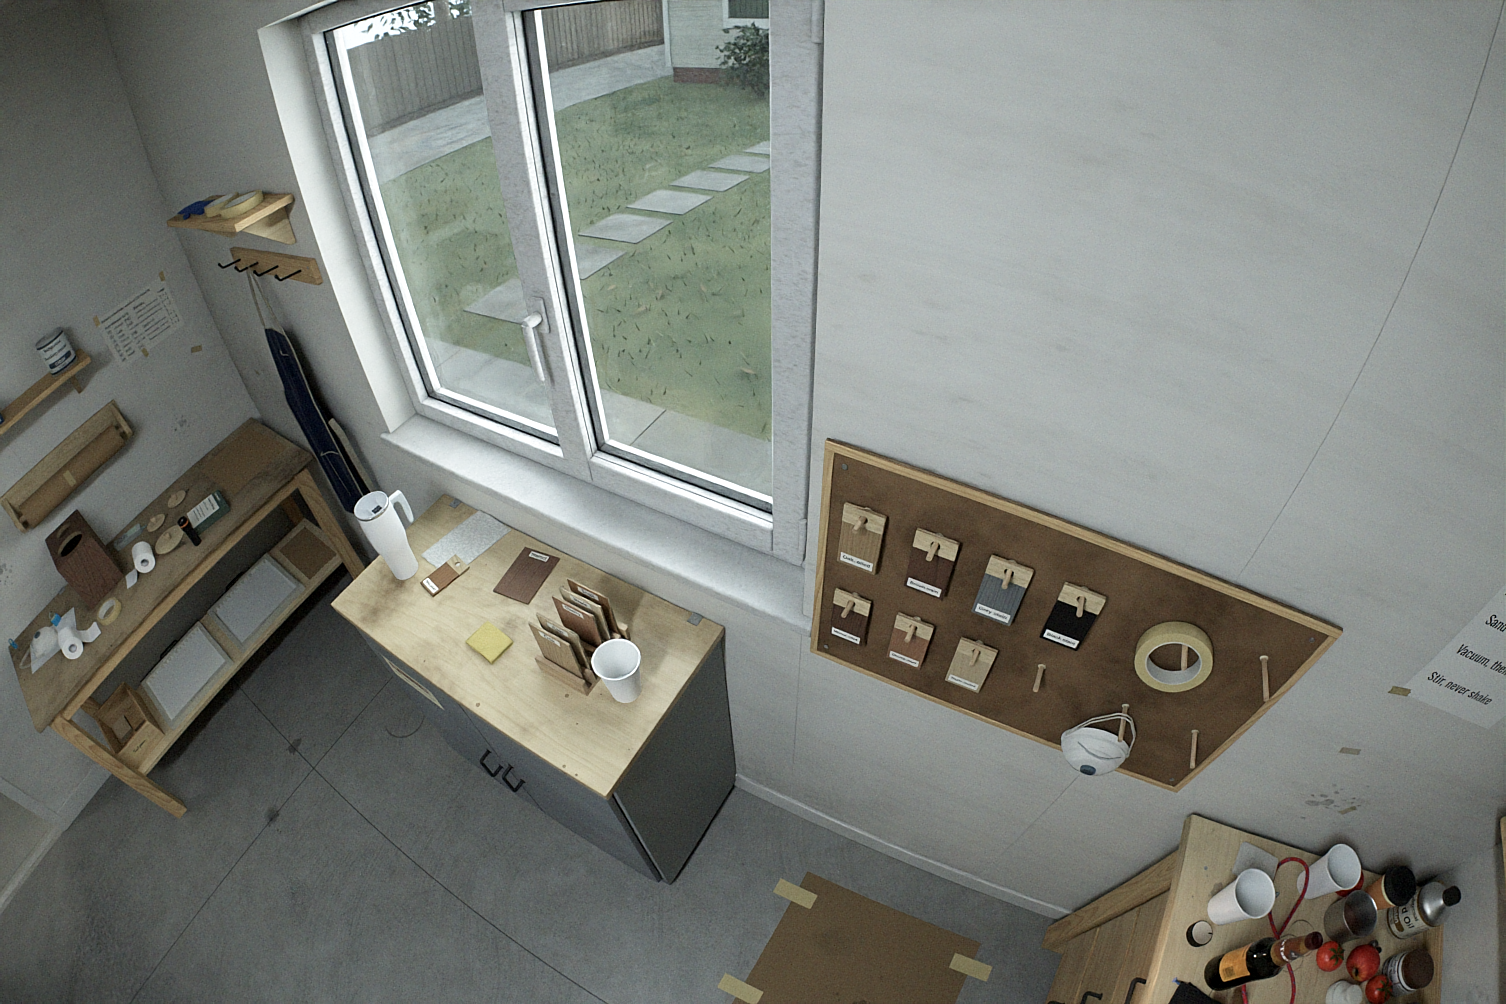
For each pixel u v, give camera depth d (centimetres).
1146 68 43.1
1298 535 62.7
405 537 141.1
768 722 159.9
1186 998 77.7
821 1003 153.0
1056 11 43.6
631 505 141.5
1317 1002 71.7
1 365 118.5
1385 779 74.6
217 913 154.3
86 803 170.6
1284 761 84.7
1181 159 46.8
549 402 133.6
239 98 100.9
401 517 198.9
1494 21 22.3
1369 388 48.5
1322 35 32.6
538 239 101.6
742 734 172.8
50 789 155.1
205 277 170.5
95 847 159.4
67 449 147.8
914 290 70.3
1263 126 40.6
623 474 133.6
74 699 133.6
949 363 74.3
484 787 198.4
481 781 199.8
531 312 117.8
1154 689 87.3
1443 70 27.7
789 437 104.9
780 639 131.2
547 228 101.9
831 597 110.5
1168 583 74.8
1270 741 83.8
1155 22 39.9
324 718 212.1
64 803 160.6
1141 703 90.5
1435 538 51.7
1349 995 67.5
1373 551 57.6
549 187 97.7
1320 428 54.2
